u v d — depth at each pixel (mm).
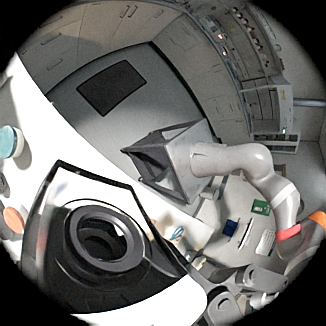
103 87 916
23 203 92
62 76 509
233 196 1766
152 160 1004
